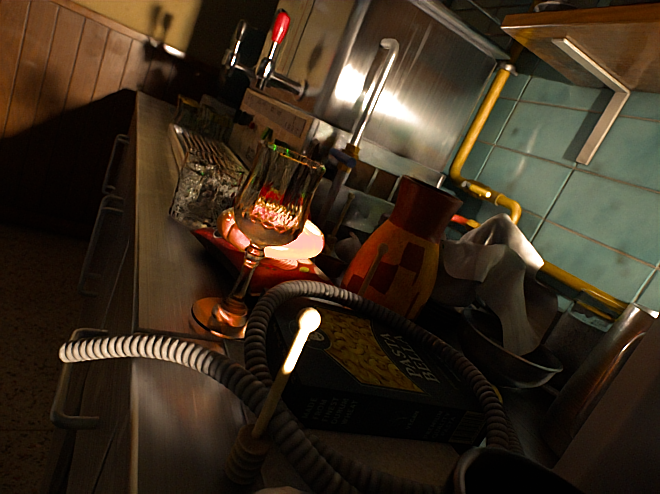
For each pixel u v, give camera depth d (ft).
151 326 1.116
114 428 1.113
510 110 2.983
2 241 6.634
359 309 1.421
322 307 1.344
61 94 6.780
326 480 0.760
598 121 2.399
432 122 2.760
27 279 6.016
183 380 0.978
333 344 1.144
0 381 4.340
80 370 2.677
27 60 6.462
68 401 2.906
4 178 6.951
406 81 2.575
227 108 6.698
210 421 0.898
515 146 2.872
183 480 0.750
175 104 7.437
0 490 3.438
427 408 1.077
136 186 2.142
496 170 2.959
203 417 0.900
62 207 7.431
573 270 2.340
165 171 2.607
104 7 6.547
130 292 1.307
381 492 0.799
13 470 3.611
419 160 2.841
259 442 0.782
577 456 0.857
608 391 0.861
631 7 1.649
